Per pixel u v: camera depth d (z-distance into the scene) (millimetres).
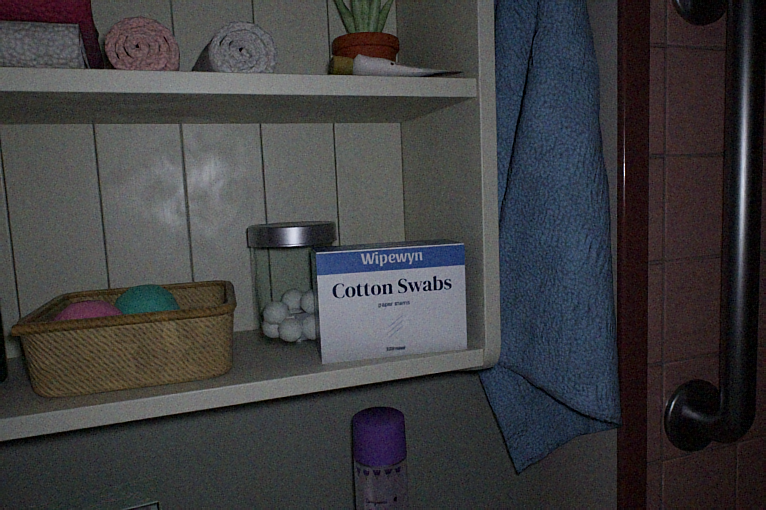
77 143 557
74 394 432
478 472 748
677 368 634
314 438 670
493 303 510
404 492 576
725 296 579
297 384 462
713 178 627
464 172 525
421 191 623
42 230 554
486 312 509
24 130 542
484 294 507
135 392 439
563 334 591
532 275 617
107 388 437
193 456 626
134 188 577
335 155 643
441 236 583
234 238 614
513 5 626
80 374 429
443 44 546
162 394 432
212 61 451
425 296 505
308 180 634
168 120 556
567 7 579
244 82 428
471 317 534
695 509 662
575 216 582
